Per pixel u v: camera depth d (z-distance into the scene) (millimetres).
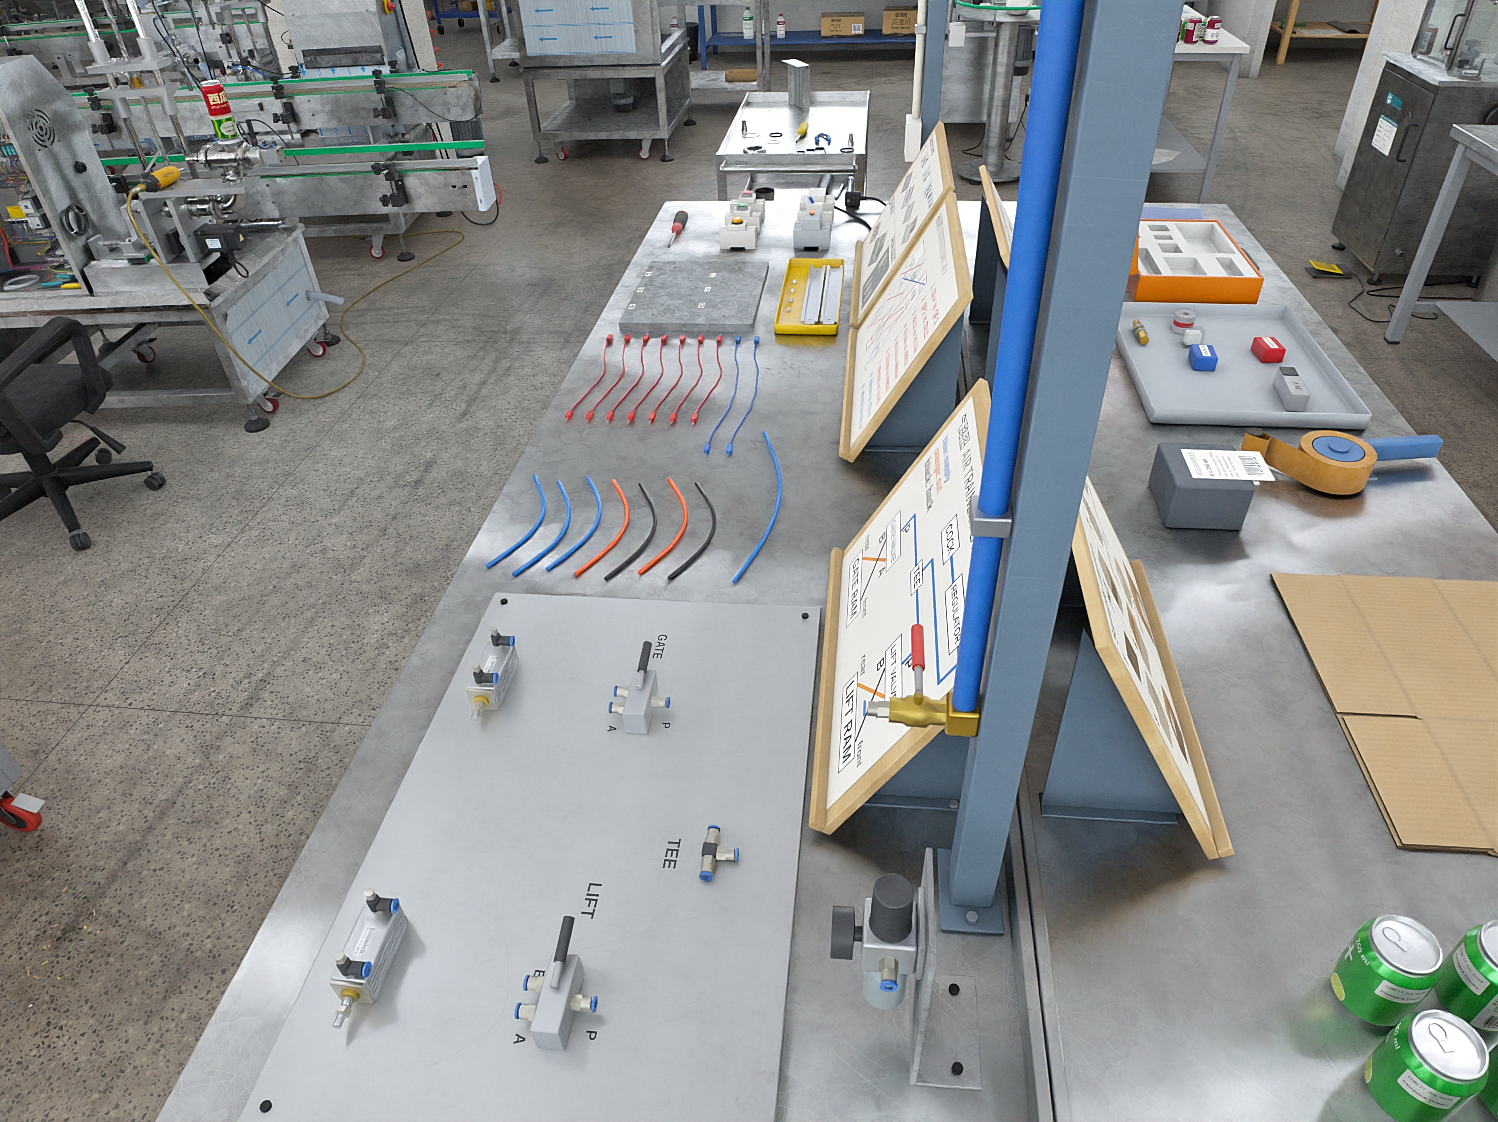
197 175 3256
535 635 1227
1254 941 873
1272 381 1693
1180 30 4358
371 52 4407
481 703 1107
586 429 1655
